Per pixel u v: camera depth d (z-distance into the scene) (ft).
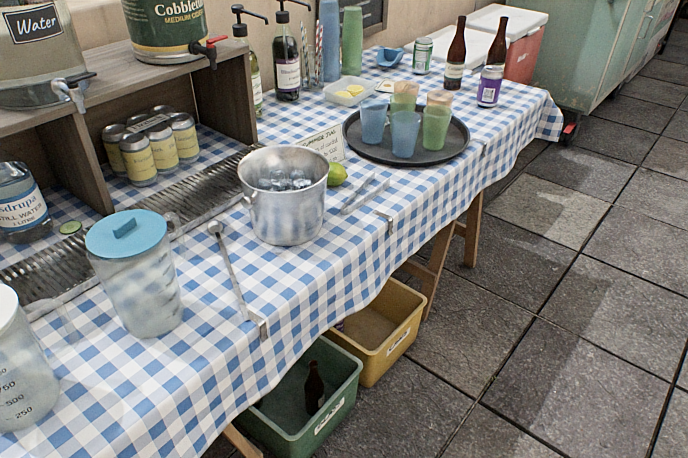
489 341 5.835
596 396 5.278
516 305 6.295
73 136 3.176
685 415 5.115
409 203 3.744
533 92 5.364
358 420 5.036
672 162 9.076
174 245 3.332
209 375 2.618
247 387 2.948
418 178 4.007
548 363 5.601
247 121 4.223
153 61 3.446
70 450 2.225
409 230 3.906
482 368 5.541
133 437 2.340
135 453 2.388
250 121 4.196
